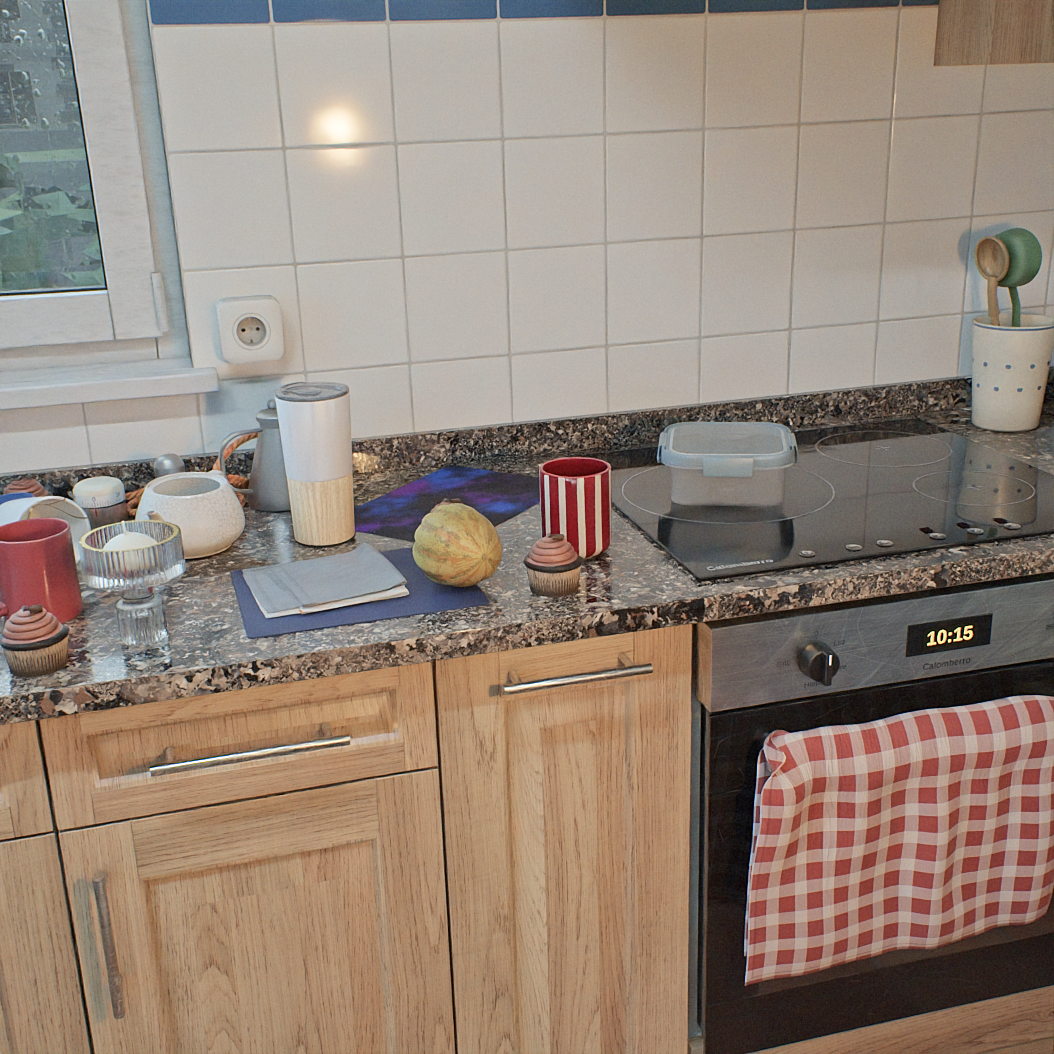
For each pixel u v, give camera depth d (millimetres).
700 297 1981
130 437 1817
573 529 1518
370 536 1646
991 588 1526
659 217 1924
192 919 1427
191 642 1353
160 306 1823
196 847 1400
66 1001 1416
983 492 1716
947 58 1928
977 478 1773
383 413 1904
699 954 1667
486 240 1864
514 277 1893
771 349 2041
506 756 1472
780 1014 1647
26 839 1345
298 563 1539
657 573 1496
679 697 1507
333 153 1770
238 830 1407
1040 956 1738
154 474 1822
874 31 1924
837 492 1735
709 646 1451
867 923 1539
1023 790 1541
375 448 1897
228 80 1707
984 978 1723
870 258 2038
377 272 1837
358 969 1509
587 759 1501
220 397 1833
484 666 1425
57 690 1262
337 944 1488
